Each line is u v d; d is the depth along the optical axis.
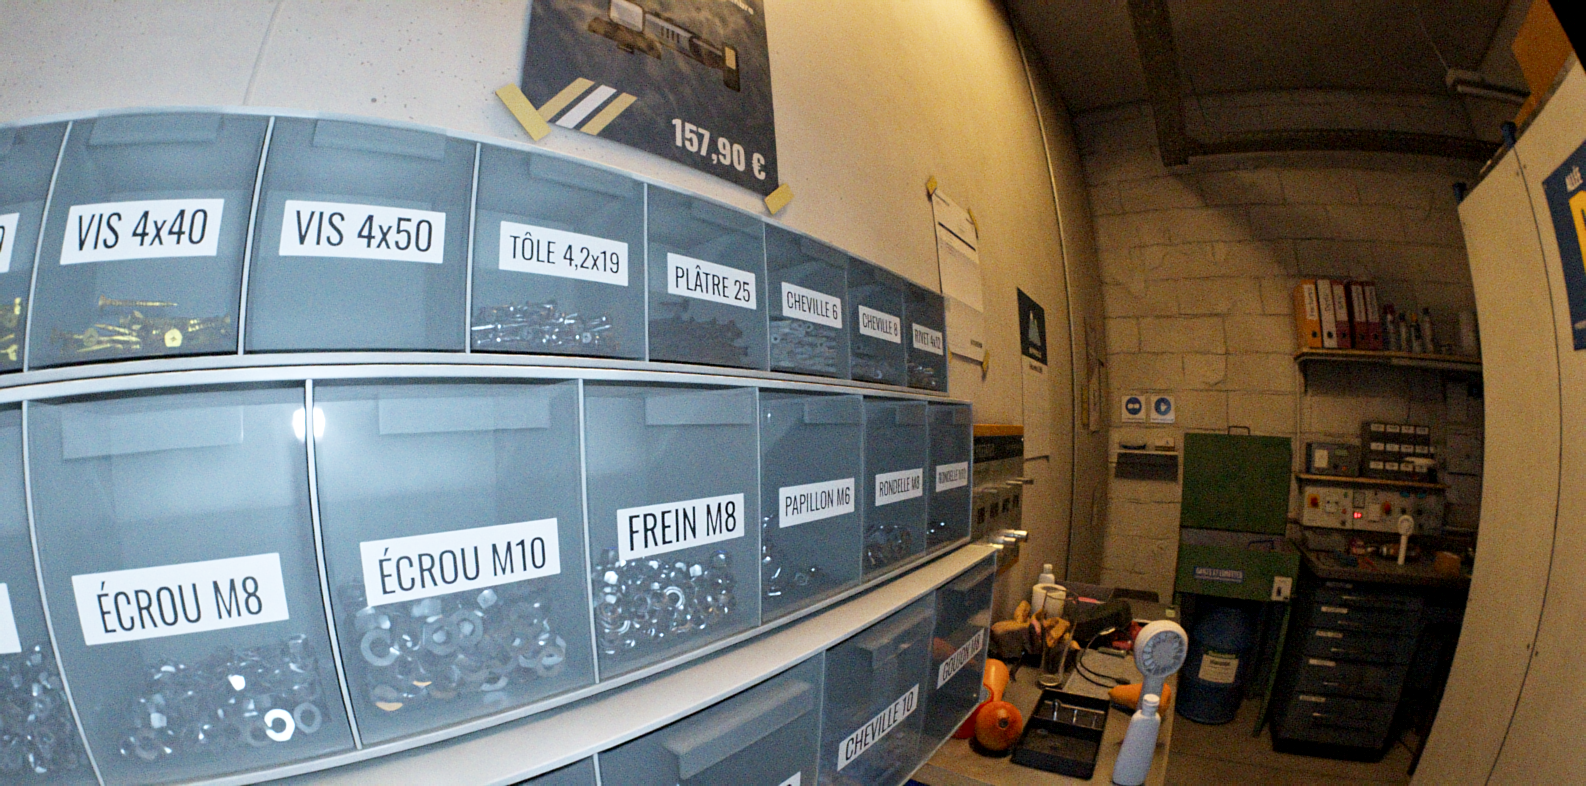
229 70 0.194
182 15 0.155
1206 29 1.179
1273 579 1.483
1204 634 1.797
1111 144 2.156
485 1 0.302
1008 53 1.357
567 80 0.359
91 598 0.112
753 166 0.506
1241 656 1.639
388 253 0.212
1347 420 1.402
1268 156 1.466
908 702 0.440
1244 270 1.749
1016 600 1.221
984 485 0.895
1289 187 1.424
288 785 0.164
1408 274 0.963
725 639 0.331
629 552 0.278
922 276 0.768
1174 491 2.205
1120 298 2.322
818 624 0.377
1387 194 0.943
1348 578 1.092
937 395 0.584
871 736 0.399
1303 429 1.612
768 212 0.526
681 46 0.432
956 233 0.865
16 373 0.097
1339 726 1.060
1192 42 1.310
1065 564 1.683
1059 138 1.863
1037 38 1.720
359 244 0.202
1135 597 2.237
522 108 0.336
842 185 0.617
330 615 0.182
